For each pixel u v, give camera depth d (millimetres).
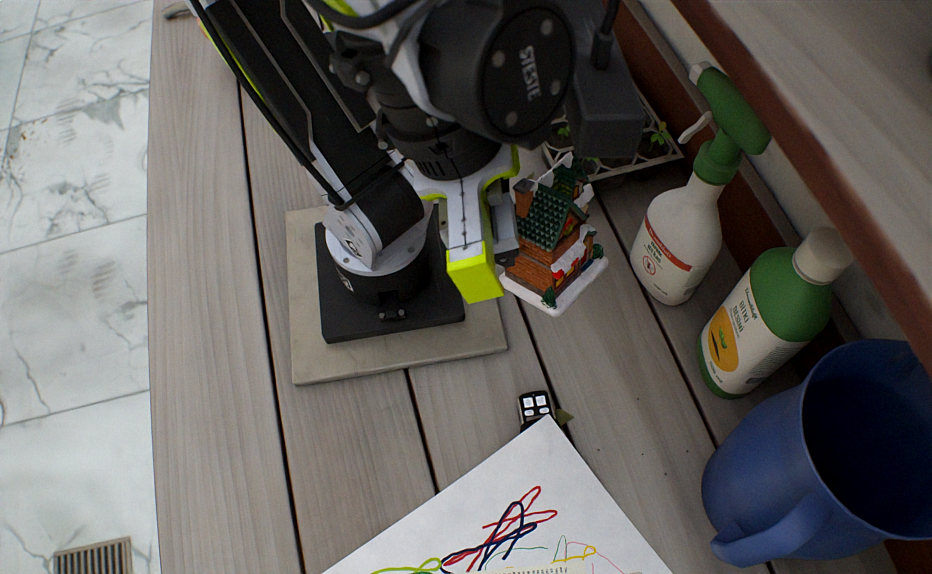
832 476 489
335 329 580
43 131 1977
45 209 1803
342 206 454
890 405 399
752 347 470
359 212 467
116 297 1635
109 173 1863
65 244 1732
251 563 503
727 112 417
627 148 281
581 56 295
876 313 474
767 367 481
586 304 615
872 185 209
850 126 223
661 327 604
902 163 214
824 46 247
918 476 380
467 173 337
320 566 501
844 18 256
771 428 389
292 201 692
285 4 420
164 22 872
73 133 1962
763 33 251
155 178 718
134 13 2283
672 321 602
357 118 456
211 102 779
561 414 559
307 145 440
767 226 559
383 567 498
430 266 606
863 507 440
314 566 501
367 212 468
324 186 445
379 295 597
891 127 223
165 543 511
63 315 1613
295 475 539
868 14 258
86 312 1615
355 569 498
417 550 504
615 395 567
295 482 536
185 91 792
